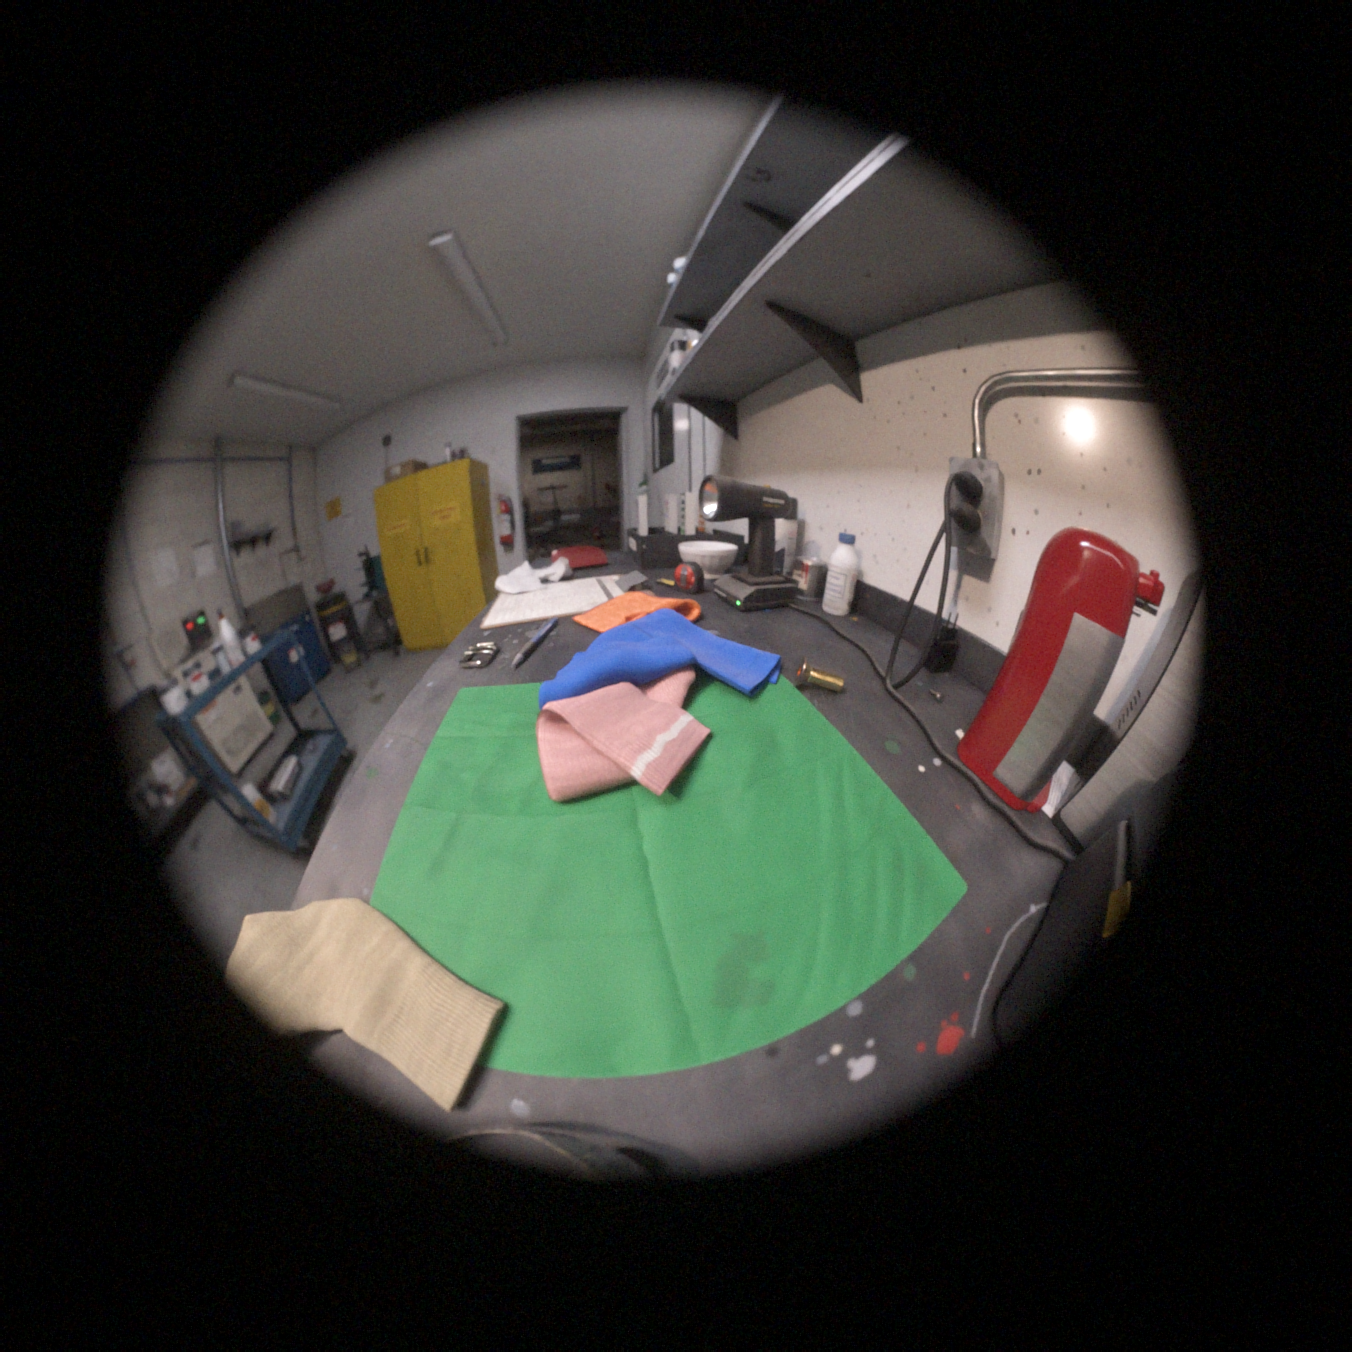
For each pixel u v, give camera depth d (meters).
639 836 0.130
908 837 0.092
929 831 0.089
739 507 0.386
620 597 0.490
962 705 0.180
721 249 0.222
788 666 0.290
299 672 1.226
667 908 0.090
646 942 0.073
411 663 1.985
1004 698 0.092
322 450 1.286
